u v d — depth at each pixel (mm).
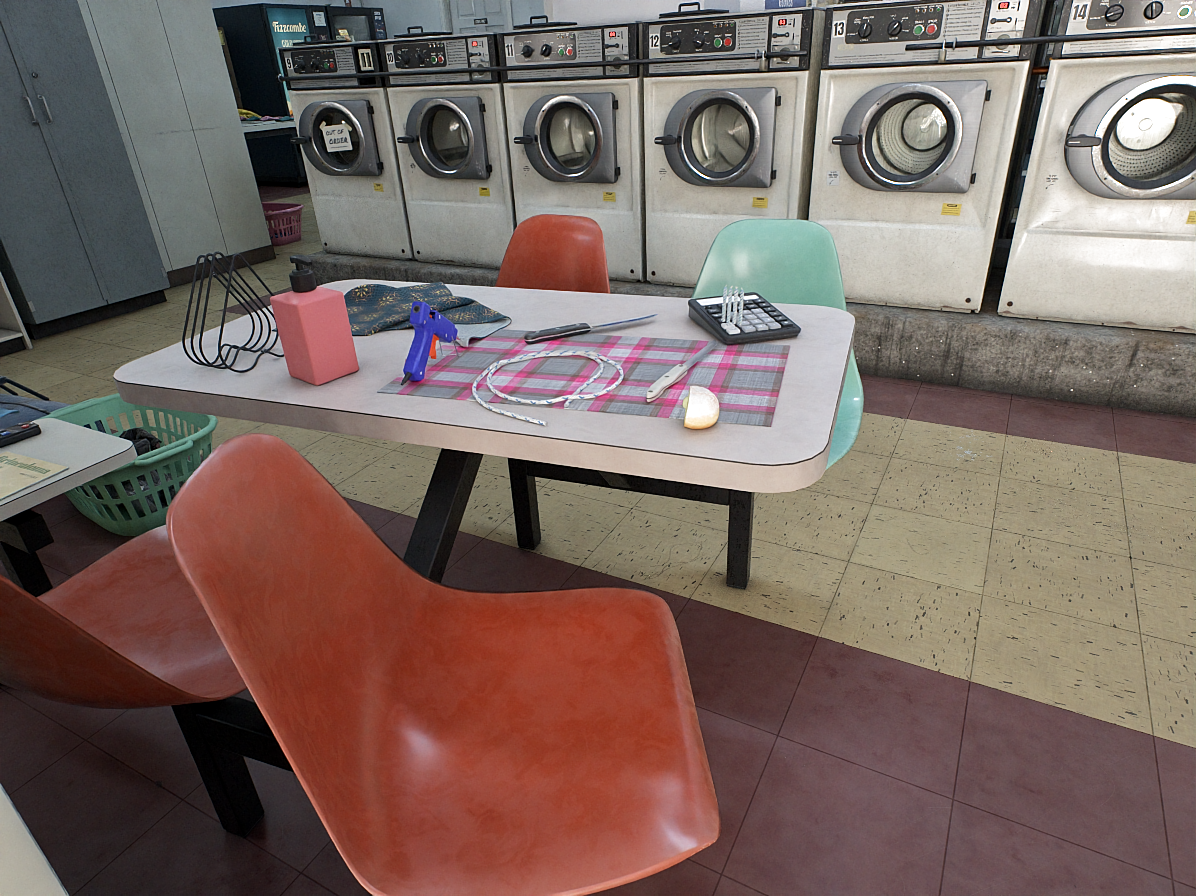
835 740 1404
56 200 3774
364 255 4167
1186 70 2245
